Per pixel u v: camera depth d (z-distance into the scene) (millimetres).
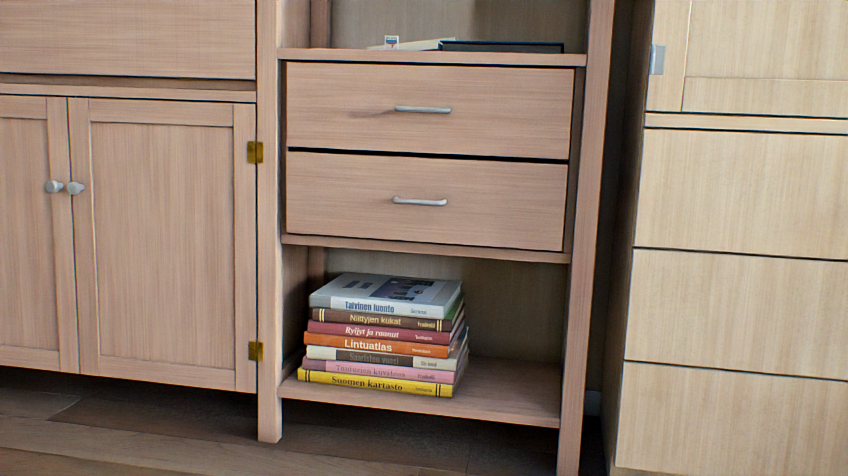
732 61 1130
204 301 1448
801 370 1180
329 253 1726
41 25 1413
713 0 1121
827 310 1158
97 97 1559
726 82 1132
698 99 1143
